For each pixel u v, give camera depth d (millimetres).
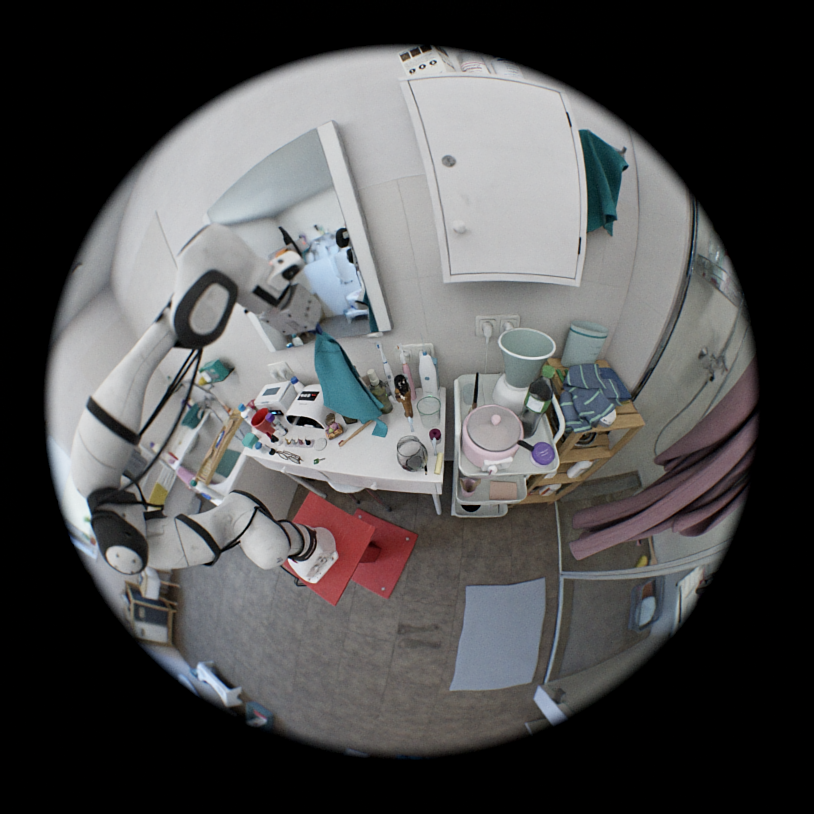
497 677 319
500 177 193
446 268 363
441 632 629
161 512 180
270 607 760
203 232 115
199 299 153
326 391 546
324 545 546
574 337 479
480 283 509
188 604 562
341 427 733
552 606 552
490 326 575
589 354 484
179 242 364
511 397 563
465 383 738
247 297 232
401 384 584
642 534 239
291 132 167
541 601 597
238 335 776
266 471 1155
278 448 751
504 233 279
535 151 123
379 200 365
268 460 733
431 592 814
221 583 833
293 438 772
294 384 858
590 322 462
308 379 951
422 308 606
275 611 743
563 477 707
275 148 200
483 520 1041
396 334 696
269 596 822
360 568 961
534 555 807
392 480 593
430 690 335
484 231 287
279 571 967
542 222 236
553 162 127
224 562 978
